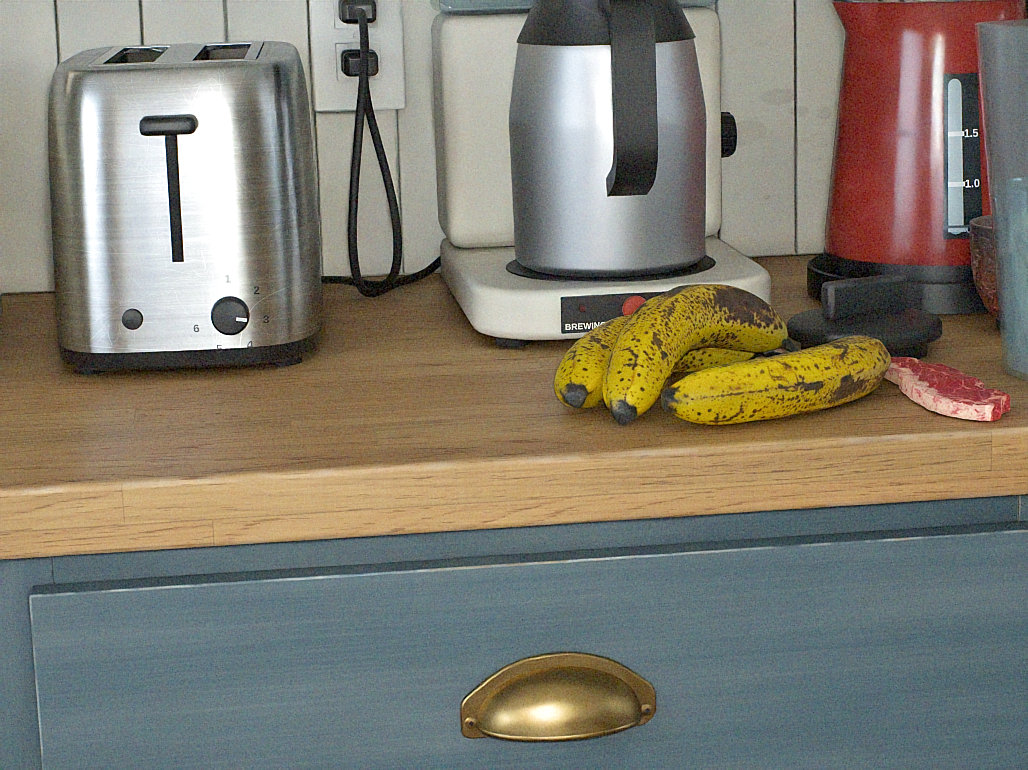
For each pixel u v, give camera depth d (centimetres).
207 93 139.1
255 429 127.3
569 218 147.9
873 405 128.7
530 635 123.8
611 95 145.7
